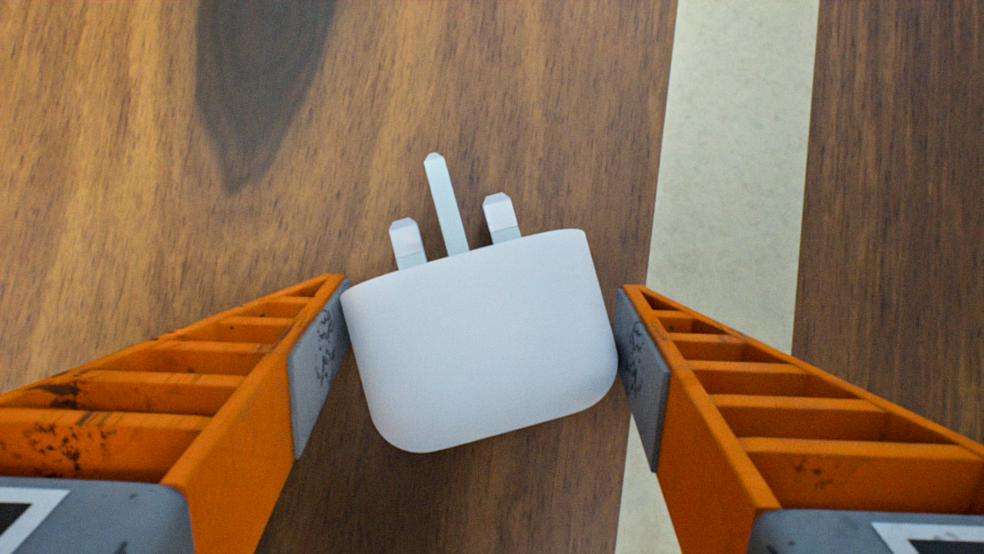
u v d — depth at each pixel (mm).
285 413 104
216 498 78
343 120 192
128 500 67
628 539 172
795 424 93
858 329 179
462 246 130
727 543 77
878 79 190
